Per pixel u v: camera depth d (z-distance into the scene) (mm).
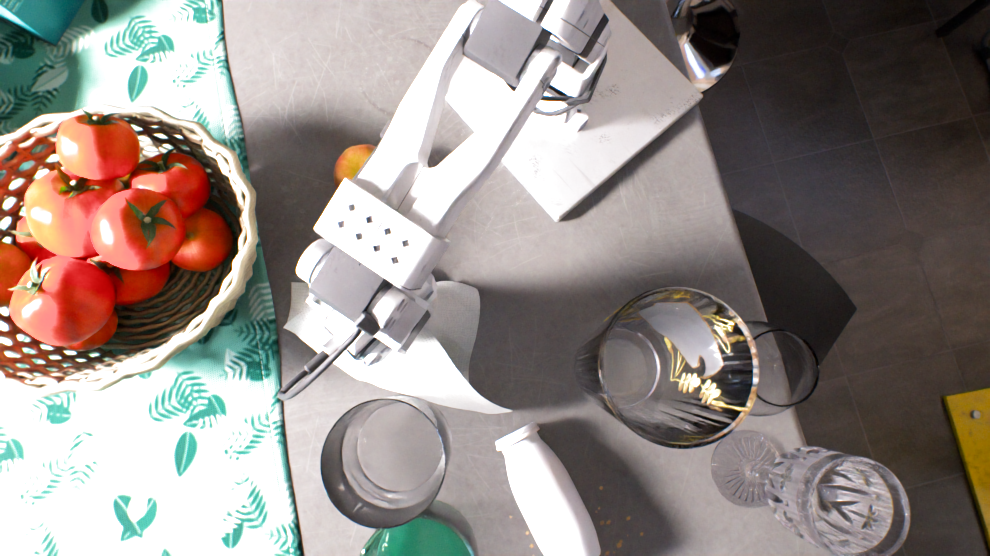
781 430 470
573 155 494
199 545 454
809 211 1439
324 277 275
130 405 471
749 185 1450
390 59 522
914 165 1459
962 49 1511
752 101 1486
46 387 395
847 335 1390
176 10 528
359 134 510
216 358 477
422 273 275
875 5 1531
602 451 467
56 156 505
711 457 466
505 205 500
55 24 512
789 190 1448
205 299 485
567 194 488
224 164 424
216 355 478
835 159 1462
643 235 496
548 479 423
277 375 475
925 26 1521
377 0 531
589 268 491
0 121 510
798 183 1451
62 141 393
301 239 495
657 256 493
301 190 502
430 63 273
